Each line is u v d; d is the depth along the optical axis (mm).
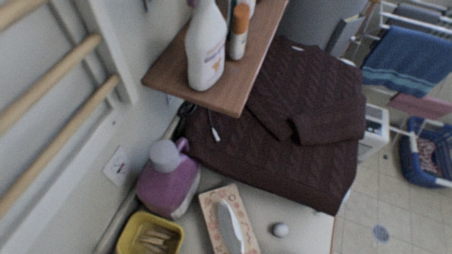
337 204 654
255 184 683
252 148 729
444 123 1825
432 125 1948
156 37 539
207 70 475
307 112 796
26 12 221
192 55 437
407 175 1760
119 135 530
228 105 504
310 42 1151
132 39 459
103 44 333
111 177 547
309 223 735
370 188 1751
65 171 377
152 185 551
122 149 552
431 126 1960
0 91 258
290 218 740
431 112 1408
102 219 581
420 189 1769
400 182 1791
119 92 429
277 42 1013
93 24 306
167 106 733
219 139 728
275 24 672
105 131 442
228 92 524
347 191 678
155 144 532
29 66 279
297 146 742
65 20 289
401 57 1207
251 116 794
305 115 783
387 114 1432
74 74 346
